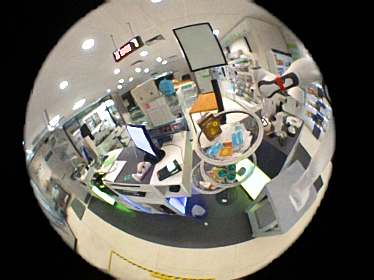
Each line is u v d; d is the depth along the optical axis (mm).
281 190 344
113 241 789
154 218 1231
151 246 784
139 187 767
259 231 471
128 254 592
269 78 290
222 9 489
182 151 818
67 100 1625
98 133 2890
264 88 314
